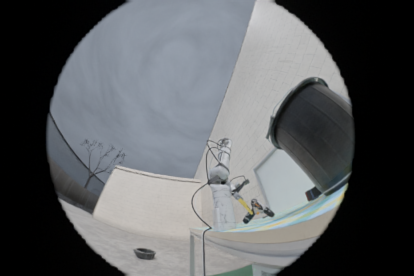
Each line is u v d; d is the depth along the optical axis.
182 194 5.371
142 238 2.541
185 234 3.677
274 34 1.219
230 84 3.771
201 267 0.886
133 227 3.203
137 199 4.364
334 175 0.091
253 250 0.120
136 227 3.260
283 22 0.858
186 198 5.237
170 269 0.748
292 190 0.871
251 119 2.195
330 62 0.391
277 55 1.297
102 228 1.781
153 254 1.067
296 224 0.066
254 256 0.102
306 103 0.167
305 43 0.643
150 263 0.811
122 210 3.609
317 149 0.140
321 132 0.130
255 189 1.646
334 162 0.095
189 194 5.474
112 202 3.672
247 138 2.267
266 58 1.631
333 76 0.419
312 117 0.152
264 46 1.631
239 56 3.037
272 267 0.224
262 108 1.830
